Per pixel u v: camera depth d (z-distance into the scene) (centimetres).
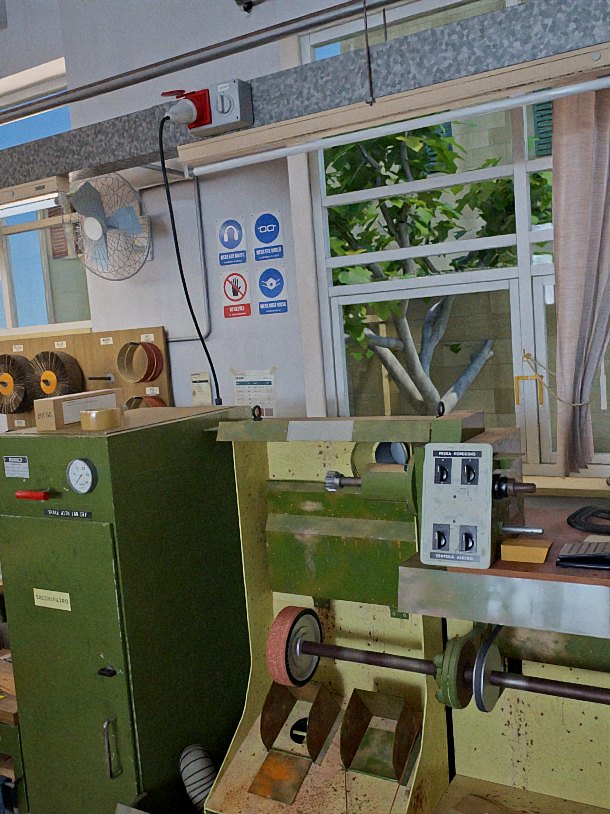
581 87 189.3
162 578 196.1
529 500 269.3
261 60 300.8
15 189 290.1
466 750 183.6
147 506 191.7
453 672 153.2
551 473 281.7
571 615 137.6
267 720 184.6
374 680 189.1
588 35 185.5
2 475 200.3
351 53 216.4
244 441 192.5
